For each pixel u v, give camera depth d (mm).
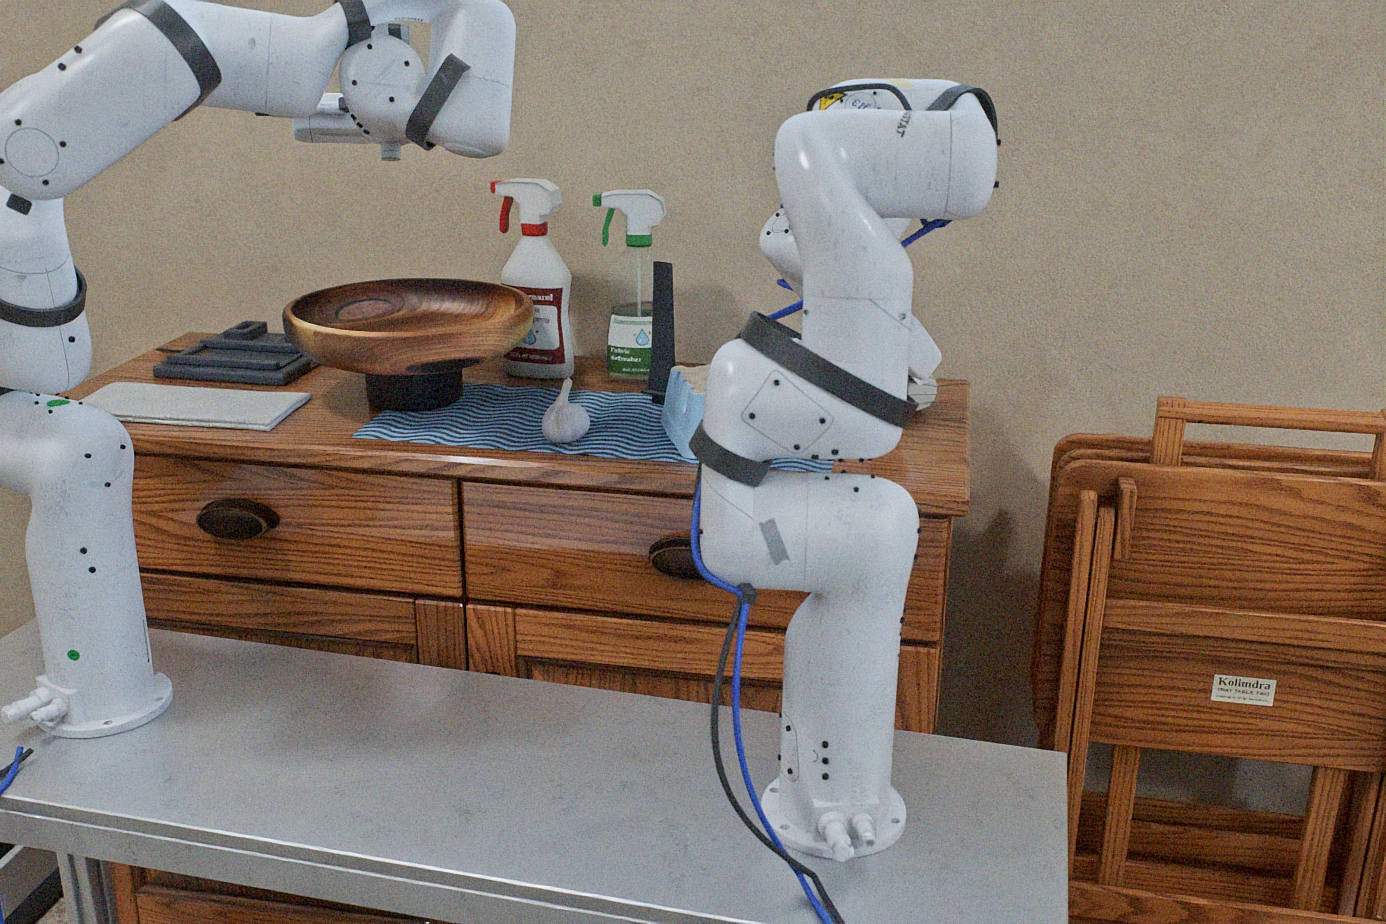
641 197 1727
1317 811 1713
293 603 1649
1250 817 1888
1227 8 1636
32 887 1987
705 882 1115
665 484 1487
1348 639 1579
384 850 1152
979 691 1996
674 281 1877
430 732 1326
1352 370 1747
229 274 2001
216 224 1979
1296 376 1762
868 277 1032
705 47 1765
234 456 1578
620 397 1730
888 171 1067
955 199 1075
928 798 1229
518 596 1586
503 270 1784
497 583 1585
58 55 1938
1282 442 1794
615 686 1609
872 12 1713
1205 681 1666
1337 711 1647
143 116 1087
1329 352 1745
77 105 1070
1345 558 1584
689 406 1519
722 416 1055
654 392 1695
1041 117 1716
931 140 1063
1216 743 1691
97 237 2022
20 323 1180
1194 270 1743
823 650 1101
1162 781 1988
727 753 1295
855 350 1043
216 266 2001
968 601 1952
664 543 1520
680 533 1520
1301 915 1687
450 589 1600
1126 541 1581
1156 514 1609
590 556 1551
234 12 1155
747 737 1322
